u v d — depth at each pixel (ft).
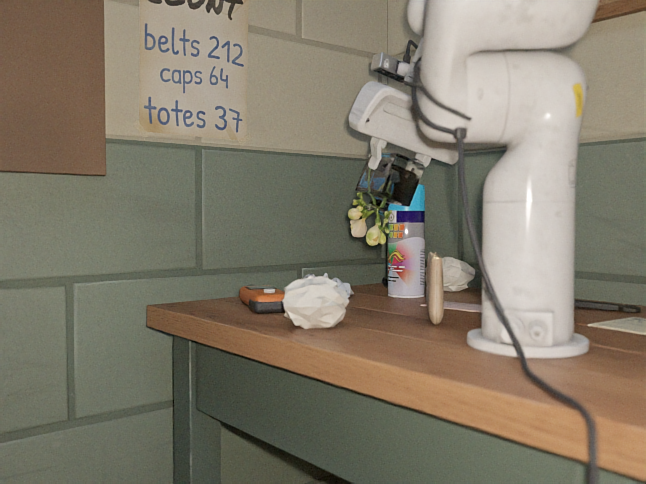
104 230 3.356
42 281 3.169
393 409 2.145
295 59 4.134
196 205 3.706
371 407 2.226
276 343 2.429
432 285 2.672
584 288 3.566
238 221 3.886
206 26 3.684
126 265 3.440
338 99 4.380
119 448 3.444
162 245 3.571
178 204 3.627
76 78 3.070
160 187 3.553
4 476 3.077
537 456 1.733
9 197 3.055
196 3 3.635
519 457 1.776
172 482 3.653
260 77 3.964
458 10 1.894
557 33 1.945
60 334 3.226
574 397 1.630
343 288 3.516
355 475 2.297
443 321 2.800
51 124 3.002
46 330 3.181
